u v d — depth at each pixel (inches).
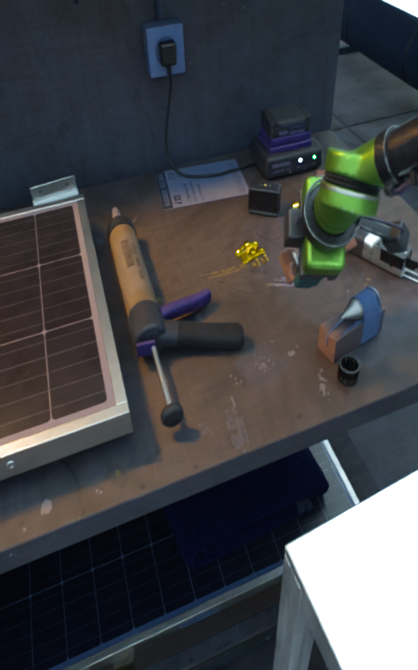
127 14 40.10
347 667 19.32
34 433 24.24
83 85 41.73
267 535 48.46
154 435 26.87
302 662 27.99
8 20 37.42
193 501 47.23
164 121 45.88
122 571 46.68
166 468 25.50
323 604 20.86
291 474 49.19
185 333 29.90
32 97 40.80
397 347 30.49
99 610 44.48
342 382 28.61
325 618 20.50
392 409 29.00
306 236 22.36
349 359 28.95
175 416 26.03
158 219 40.95
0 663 41.98
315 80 49.22
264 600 45.80
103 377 26.47
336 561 22.02
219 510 46.39
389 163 16.68
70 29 39.21
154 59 41.13
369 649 19.70
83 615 44.25
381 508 23.58
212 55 44.28
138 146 46.25
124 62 41.94
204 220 40.60
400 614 20.50
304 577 21.62
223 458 25.77
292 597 23.43
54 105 41.74
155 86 43.91
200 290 34.76
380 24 134.40
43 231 35.87
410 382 28.64
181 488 25.49
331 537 22.74
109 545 48.38
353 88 149.26
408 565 21.79
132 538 48.76
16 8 37.20
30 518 23.96
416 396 29.21
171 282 35.46
